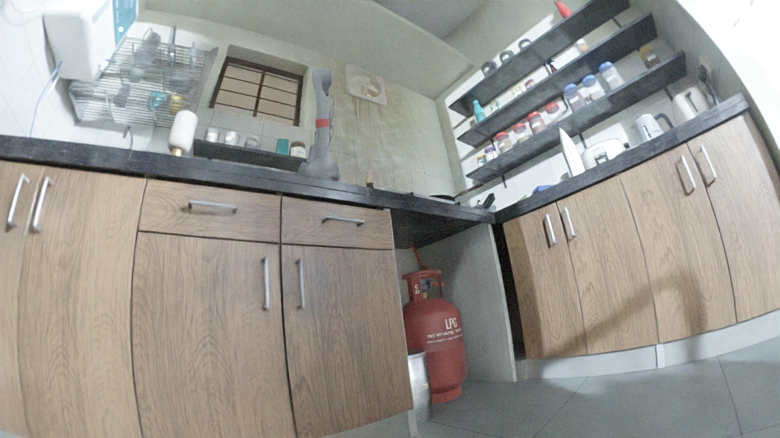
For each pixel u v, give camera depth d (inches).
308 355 25.79
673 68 33.63
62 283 12.77
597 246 37.29
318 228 31.50
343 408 25.62
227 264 24.03
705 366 18.90
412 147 84.19
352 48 74.81
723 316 19.44
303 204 31.30
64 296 12.61
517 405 33.05
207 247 23.26
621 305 32.74
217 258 23.58
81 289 14.02
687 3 20.12
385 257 35.83
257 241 26.86
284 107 67.28
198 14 50.46
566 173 54.04
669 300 26.75
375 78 84.21
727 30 15.82
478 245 55.44
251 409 20.36
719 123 20.99
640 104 44.62
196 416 17.04
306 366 25.22
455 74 89.76
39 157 12.19
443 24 93.70
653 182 30.42
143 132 38.72
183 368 18.12
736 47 15.37
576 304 38.85
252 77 63.72
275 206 29.10
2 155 8.65
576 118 51.45
